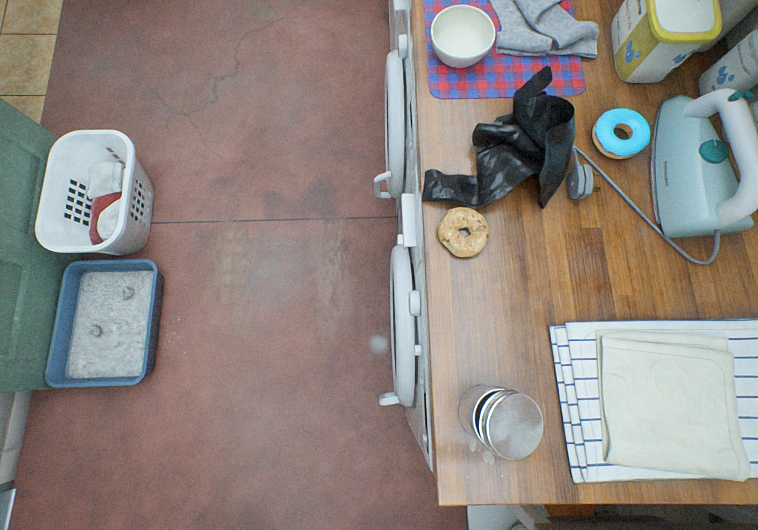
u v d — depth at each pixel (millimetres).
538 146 711
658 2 687
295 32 1917
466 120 767
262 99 1828
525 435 532
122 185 1561
